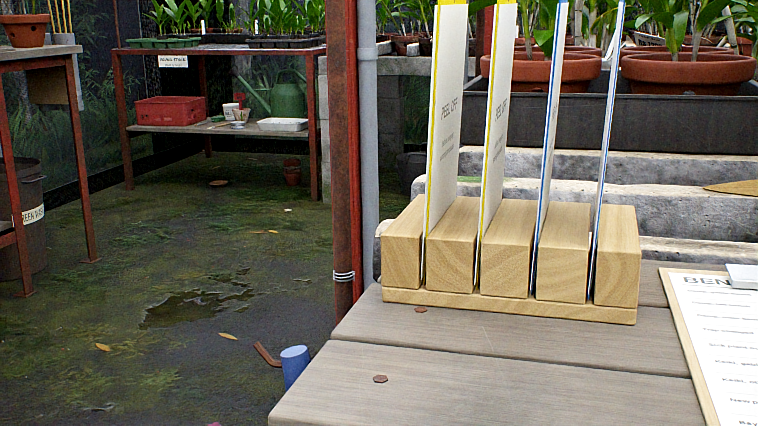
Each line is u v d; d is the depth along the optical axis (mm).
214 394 1995
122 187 4271
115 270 2940
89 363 2179
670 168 992
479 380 416
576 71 1040
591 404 390
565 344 458
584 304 488
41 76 2945
